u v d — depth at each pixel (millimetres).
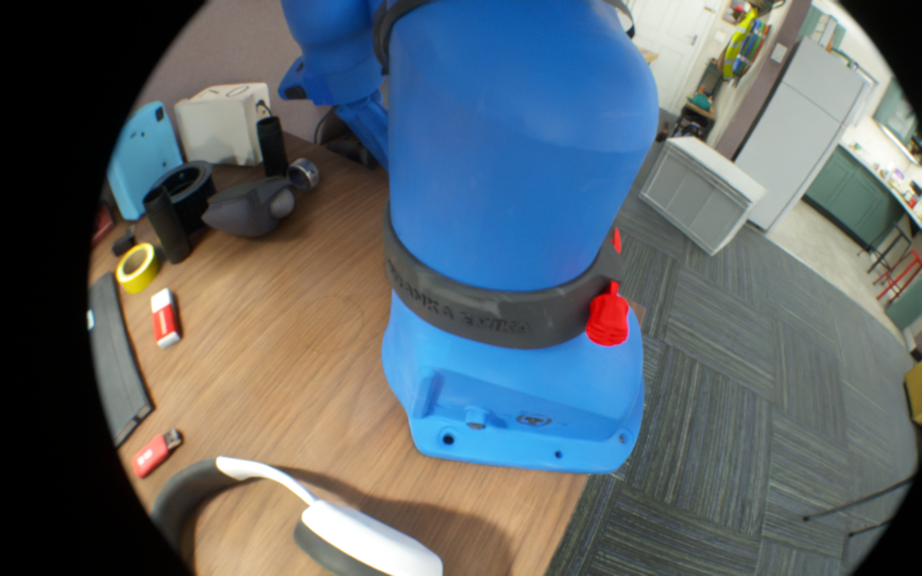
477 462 222
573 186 106
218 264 268
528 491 218
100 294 184
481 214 113
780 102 1667
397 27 84
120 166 204
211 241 282
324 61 265
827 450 1137
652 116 107
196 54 287
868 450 1172
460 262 132
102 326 170
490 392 187
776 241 2271
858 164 2600
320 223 333
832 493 993
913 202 2109
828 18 1149
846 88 1338
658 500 915
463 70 82
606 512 869
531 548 193
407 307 165
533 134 90
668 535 845
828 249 2596
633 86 94
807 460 1089
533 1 83
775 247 2199
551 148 94
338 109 362
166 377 188
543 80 83
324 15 214
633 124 99
